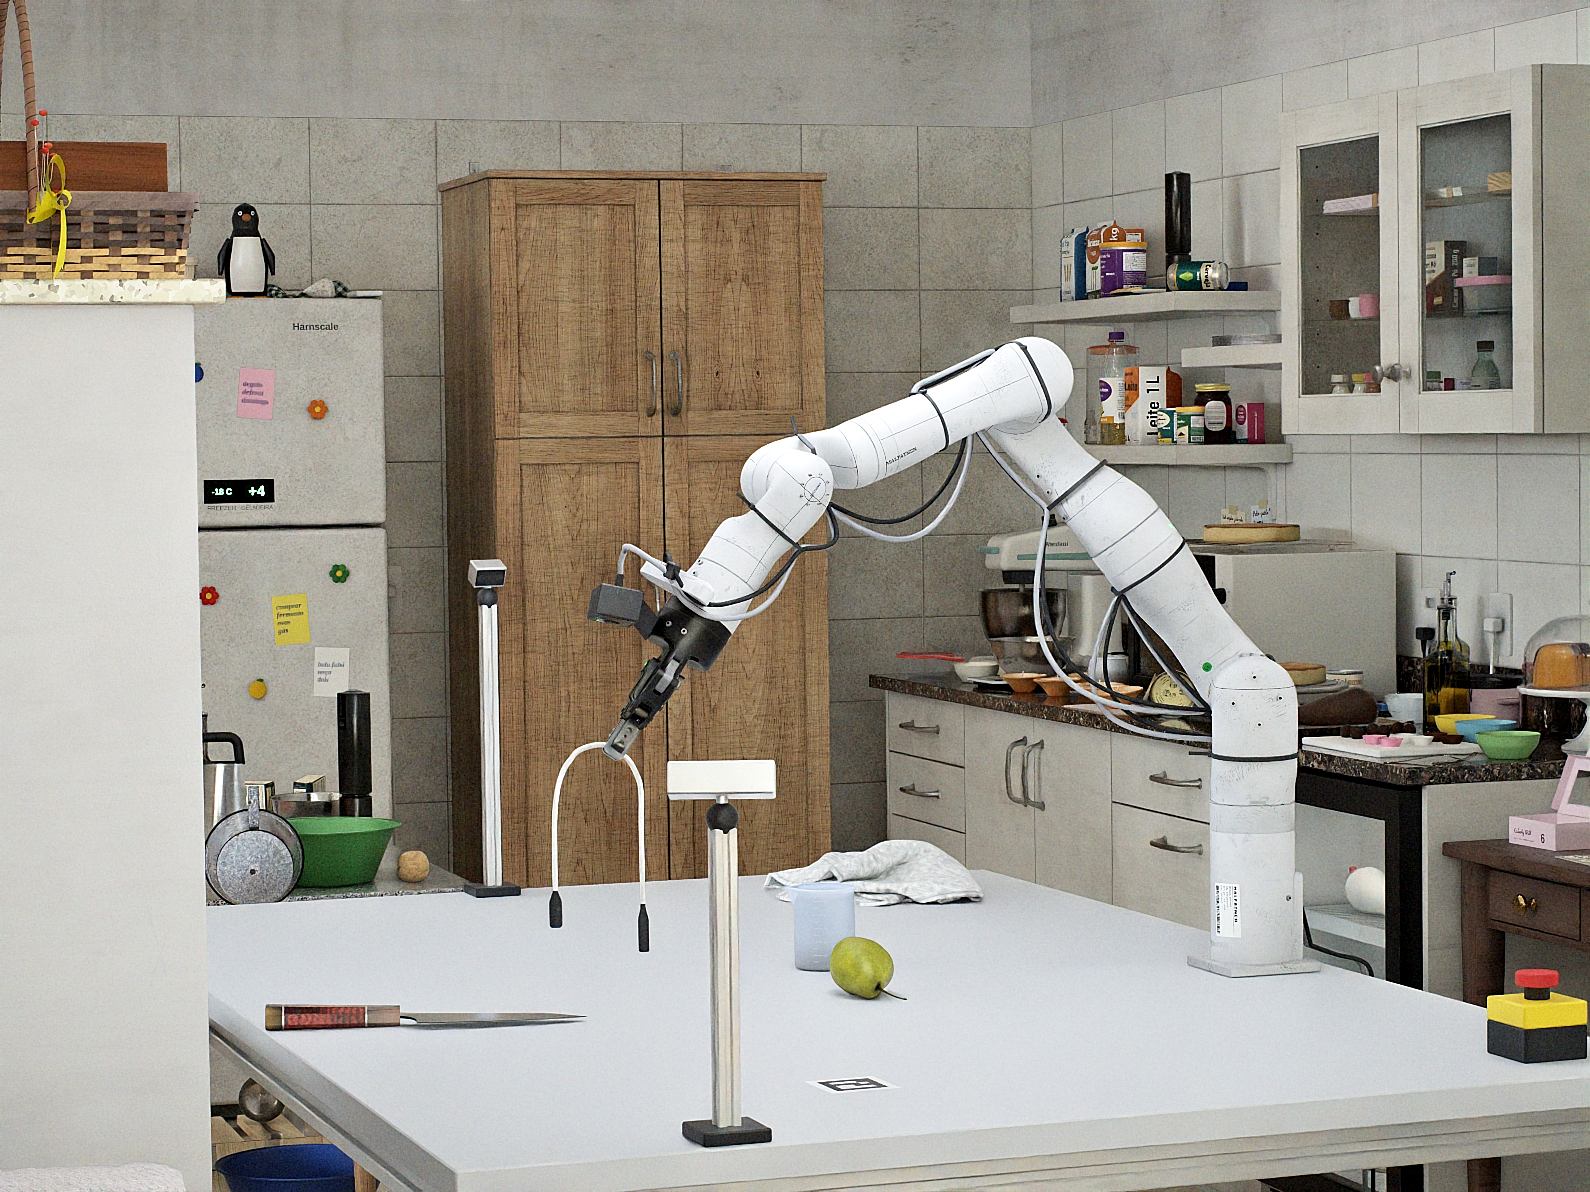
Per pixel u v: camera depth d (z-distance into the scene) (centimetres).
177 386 324.2
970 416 388.7
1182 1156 318.9
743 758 837.3
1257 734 394.0
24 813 321.3
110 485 322.6
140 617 323.9
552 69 865.7
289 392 778.1
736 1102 306.8
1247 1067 338.4
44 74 828.2
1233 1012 370.2
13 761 320.9
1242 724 394.0
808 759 841.5
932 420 387.0
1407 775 597.3
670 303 826.9
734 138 880.4
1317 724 659.6
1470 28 695.6
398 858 592.5
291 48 845.8
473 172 860.1
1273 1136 321.9
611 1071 340.9
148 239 322.0
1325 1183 628.4
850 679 895.0
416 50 855.1
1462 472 703.1
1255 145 785.1
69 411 321.3
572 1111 321.0
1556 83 614.8
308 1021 366.7
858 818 897.0
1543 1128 332.3
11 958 321.4
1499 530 690.2
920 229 896.3
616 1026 366.8
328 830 573.3
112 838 323.9
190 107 839.0
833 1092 328.5
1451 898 600.7
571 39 866.9
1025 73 903.7
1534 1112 330.9
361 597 784.7
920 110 895.3
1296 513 771.3
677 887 478.2
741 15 879.9
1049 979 394.1
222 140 841.4
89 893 323.4
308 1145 587.9
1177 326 825.7
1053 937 426.6
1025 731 763.9
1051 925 436.9
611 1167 300.1
